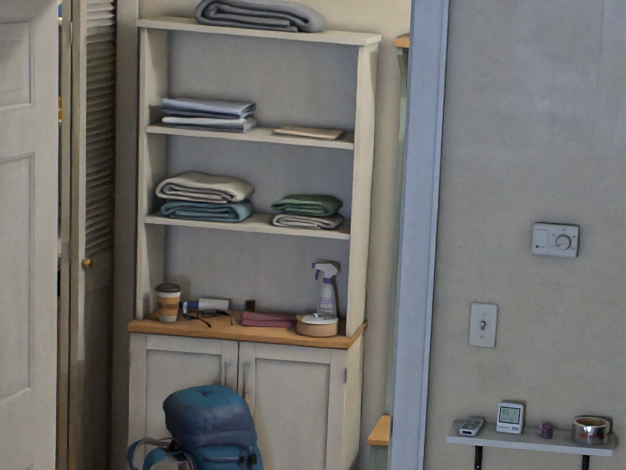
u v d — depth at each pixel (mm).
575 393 4439
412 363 4420
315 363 5866
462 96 4288
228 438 5555
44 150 4280
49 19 4235
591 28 4239
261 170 6066
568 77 4267
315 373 5874
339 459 5928
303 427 5916
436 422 4471
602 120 4286
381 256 6144
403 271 4370
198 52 5988
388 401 6167
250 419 5615
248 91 6009
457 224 4358
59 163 7059
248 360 5866
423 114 4282
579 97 4276
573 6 4230
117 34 5997
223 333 5841
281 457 5943
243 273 6148
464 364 4435
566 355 4419
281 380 5884
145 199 5850
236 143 6050
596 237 4350
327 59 5974
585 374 4427
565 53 4255
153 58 5813
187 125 5852
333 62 5975
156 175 5955
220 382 5895
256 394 5898
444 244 4370
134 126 6062
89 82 5877
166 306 5899
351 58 5969
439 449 4487
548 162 4314
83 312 5971
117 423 6298
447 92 4288
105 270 6134
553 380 4434
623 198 4325
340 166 6051
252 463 5616
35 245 4286
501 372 4436
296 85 5997
